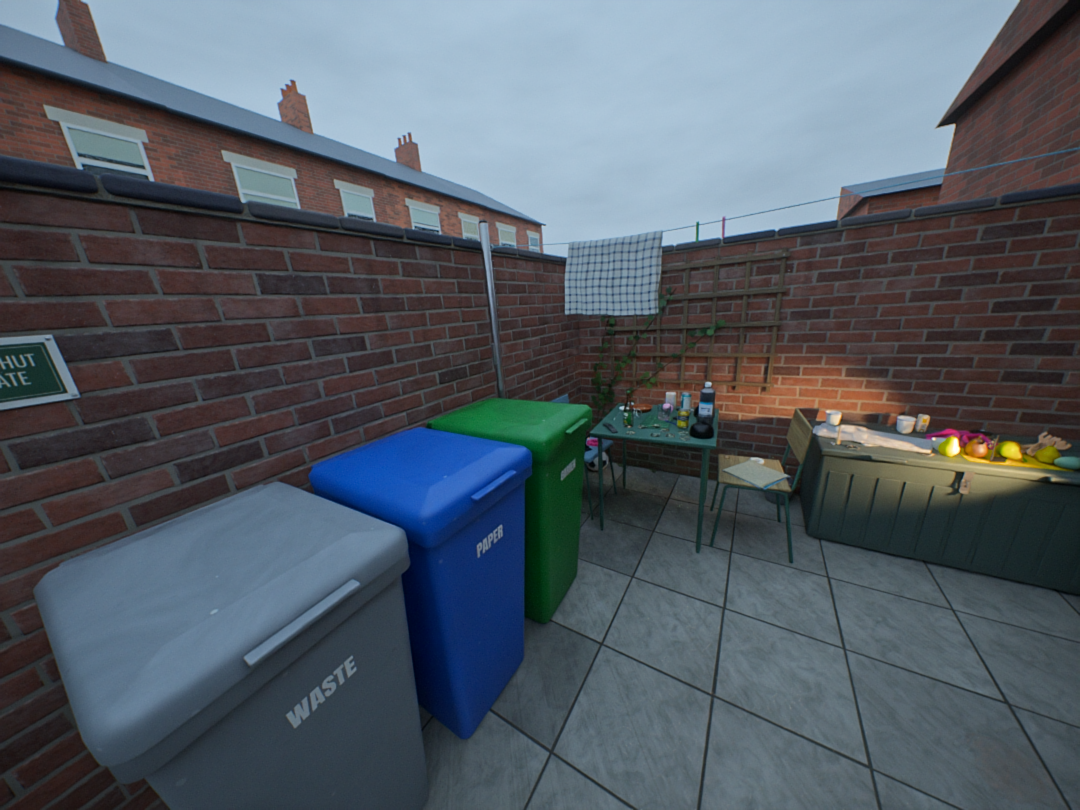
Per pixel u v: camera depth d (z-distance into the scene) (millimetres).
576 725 1252
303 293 1212
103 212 826
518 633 1380
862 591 1710
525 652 1537
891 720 1191
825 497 1993
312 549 705
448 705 1164
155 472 945
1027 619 1501
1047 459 1576
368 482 1002
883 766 1077
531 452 1304
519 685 1402
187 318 969
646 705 1298
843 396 2260
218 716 505
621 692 1348
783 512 2376
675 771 1108
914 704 1231
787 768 1093
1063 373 1759
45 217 759
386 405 1531
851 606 1634
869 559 1907
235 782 559
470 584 1044
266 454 1165
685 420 2028
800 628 1549
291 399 1212
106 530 879
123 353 875
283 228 1143
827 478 1964
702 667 1418
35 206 747
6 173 702
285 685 607
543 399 2693
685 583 1846
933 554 1807
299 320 1209
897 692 1272
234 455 1090
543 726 1257
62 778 850
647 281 1449
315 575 643
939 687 1276
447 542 922
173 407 964
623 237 1456
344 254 1320
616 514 2499
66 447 813
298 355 1218
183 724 471
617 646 1532
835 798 1018
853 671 1355
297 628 565
